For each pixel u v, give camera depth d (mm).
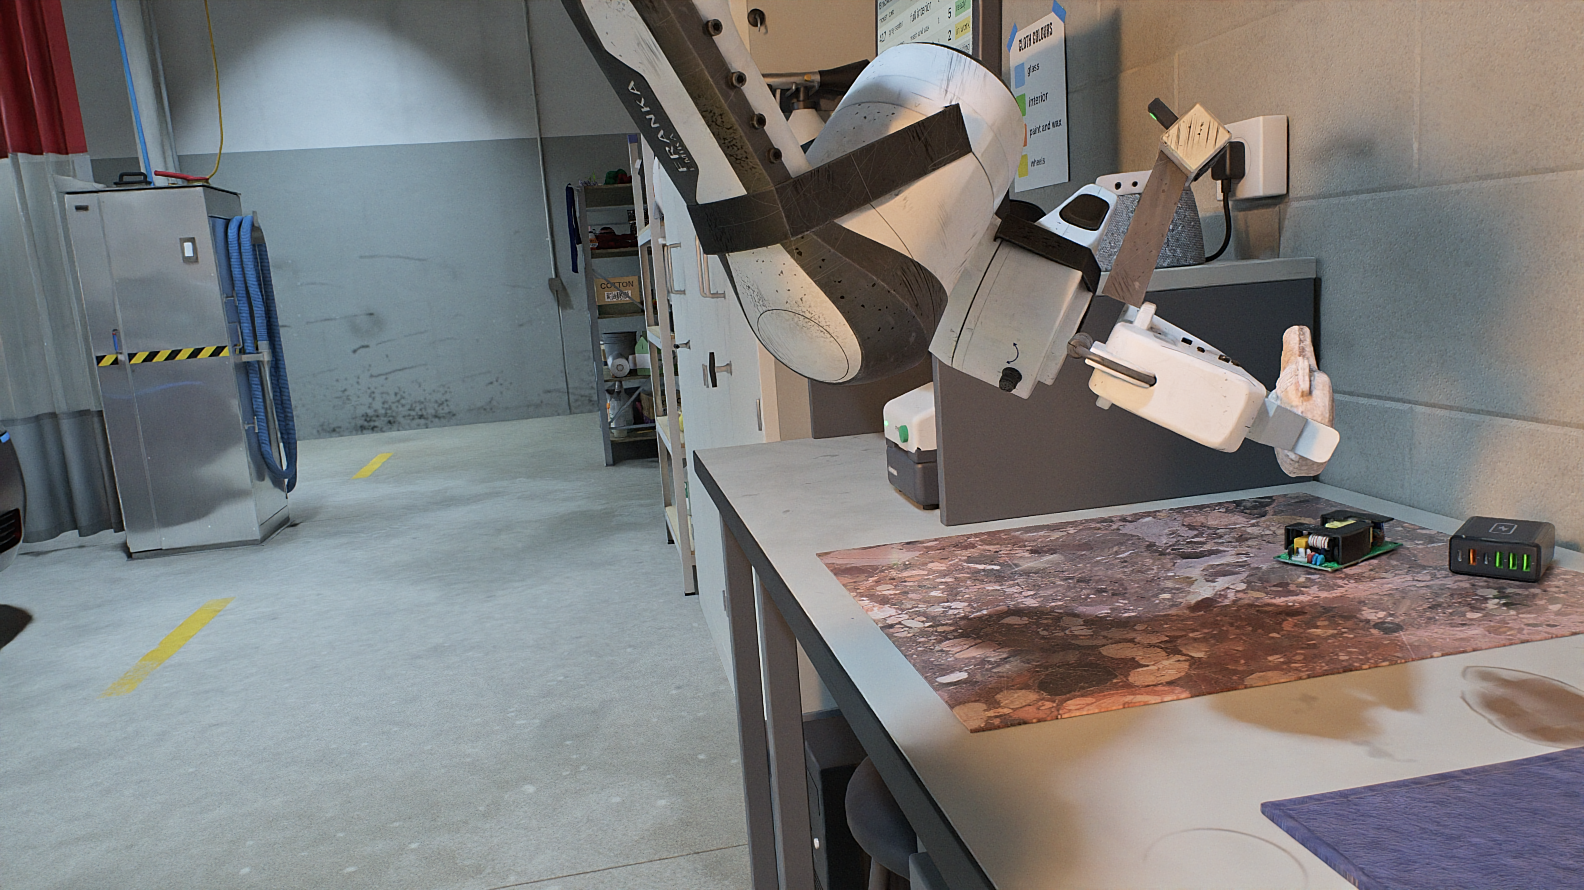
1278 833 486
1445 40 943
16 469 4166
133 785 2755
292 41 8957
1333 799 504
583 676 3286
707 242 478
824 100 1923
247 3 8848
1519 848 454
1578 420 854
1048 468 1091
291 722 3094
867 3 1917
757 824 1719
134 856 2393
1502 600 752
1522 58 870
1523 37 867
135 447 5229
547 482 6568
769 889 1740
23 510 4191
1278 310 1118
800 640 869
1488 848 456
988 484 1081
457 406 9671
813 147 509
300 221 9177
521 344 9703
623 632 3668
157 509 5291
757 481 1383
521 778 2634
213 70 8871
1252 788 527
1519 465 913
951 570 920
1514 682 623
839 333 472
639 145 9651
